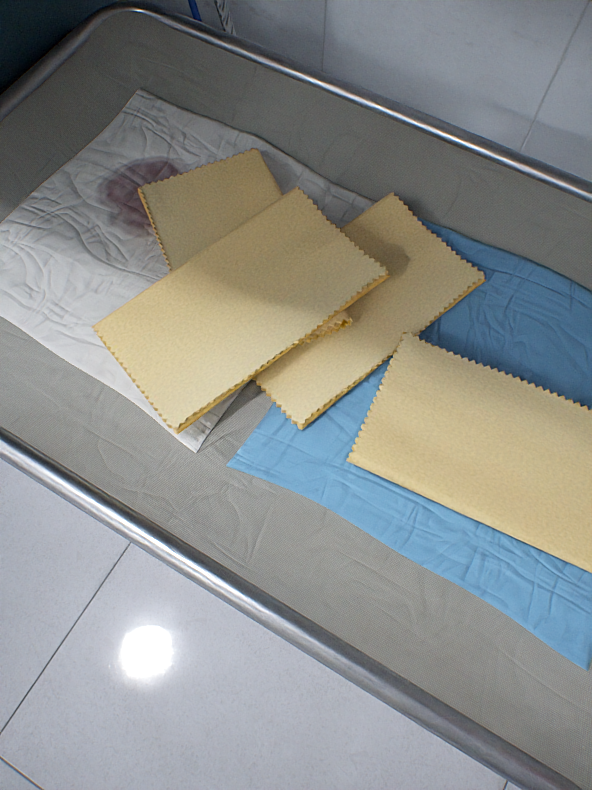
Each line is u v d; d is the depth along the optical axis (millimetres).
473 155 507
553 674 366
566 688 362
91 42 563
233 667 816
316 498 410
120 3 571
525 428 418
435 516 406
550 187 494
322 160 535
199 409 404
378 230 490
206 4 835
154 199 502
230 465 419
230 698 801
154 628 836
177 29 567
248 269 455
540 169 491
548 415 423
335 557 391
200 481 410
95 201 514
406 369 431
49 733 782
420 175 517
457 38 687
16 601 849
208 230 486
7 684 805
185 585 859
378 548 398
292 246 462
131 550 879
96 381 446
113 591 855
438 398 423
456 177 510
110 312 470
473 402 423
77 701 798
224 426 433
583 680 366
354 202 515
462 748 326
